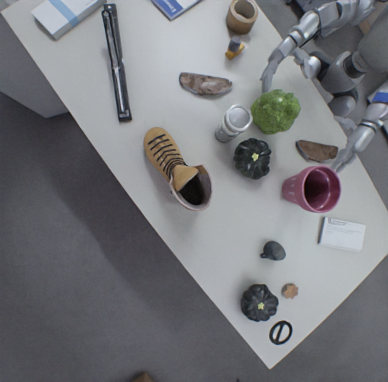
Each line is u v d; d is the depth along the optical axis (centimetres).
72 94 48.4
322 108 59.1
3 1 45.4
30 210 112.6
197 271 52.7
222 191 53.9
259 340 55.2
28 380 110.2
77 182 117.1
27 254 112.0
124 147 50.3
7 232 110.3
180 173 32.8
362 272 60.9
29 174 112.8
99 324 117.7
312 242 58.0
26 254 111.9
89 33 49.0
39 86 82.3
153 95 51.5
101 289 118.3
